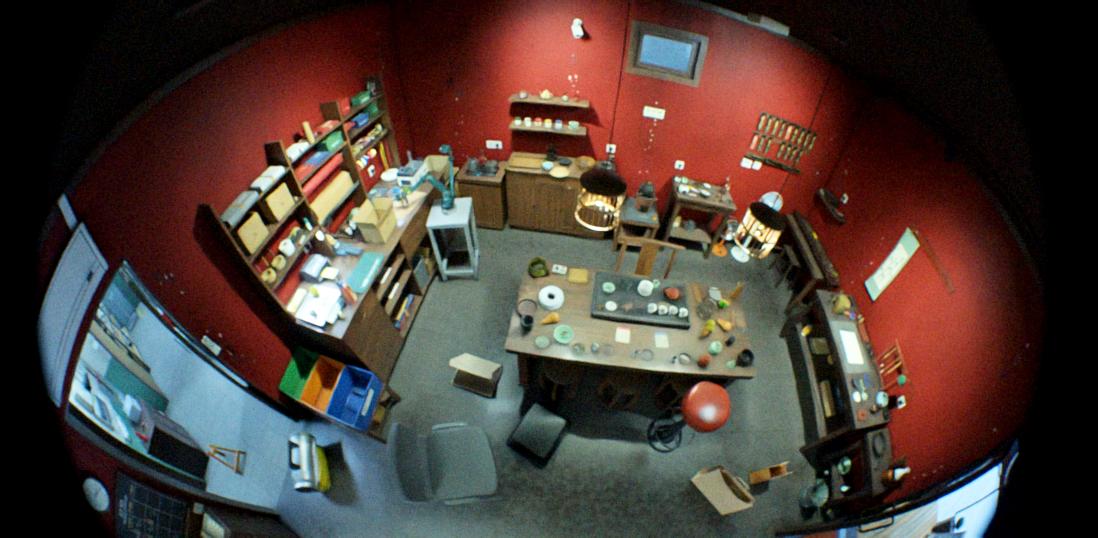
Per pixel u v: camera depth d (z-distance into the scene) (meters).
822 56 1.728
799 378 2.506
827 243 2.756
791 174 2.843
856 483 1.446
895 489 0.934
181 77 0.595
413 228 2.635
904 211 1.508
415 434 1.715
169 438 1.096
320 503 1.678
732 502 1.617
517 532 1.766
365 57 2.177
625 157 3.239
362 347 2.042
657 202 3.591
